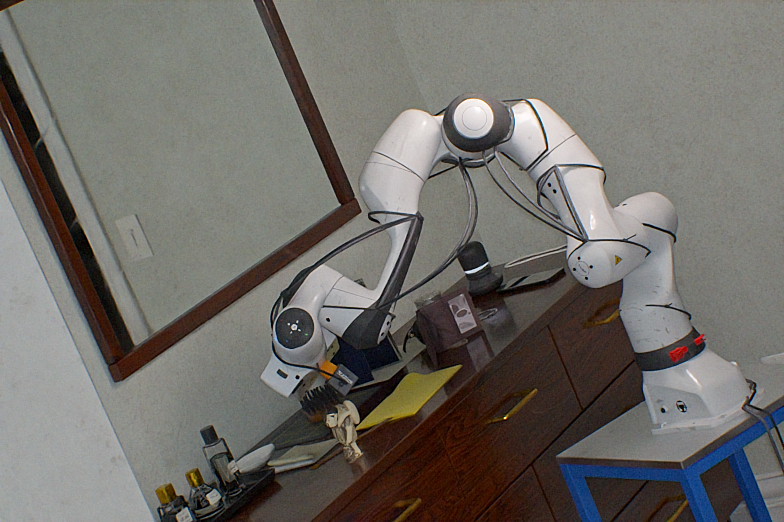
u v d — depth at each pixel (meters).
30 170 4.251
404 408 4.359
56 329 3.347
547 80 5.234
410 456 4.200
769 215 5.090
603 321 4.817
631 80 5.133
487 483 4.378
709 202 5.149
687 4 5.003
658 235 4.089
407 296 5.173
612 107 5.180
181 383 4.495
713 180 5.125
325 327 4.078
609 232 4.021
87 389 3.364
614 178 5.242
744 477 4.421
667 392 4.088
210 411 4.545
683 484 3.937
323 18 5.157
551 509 4.537
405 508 4.152
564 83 5.216
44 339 3.346
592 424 4.731
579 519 4.609
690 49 5.038
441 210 5.361
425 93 5.401
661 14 5.041
